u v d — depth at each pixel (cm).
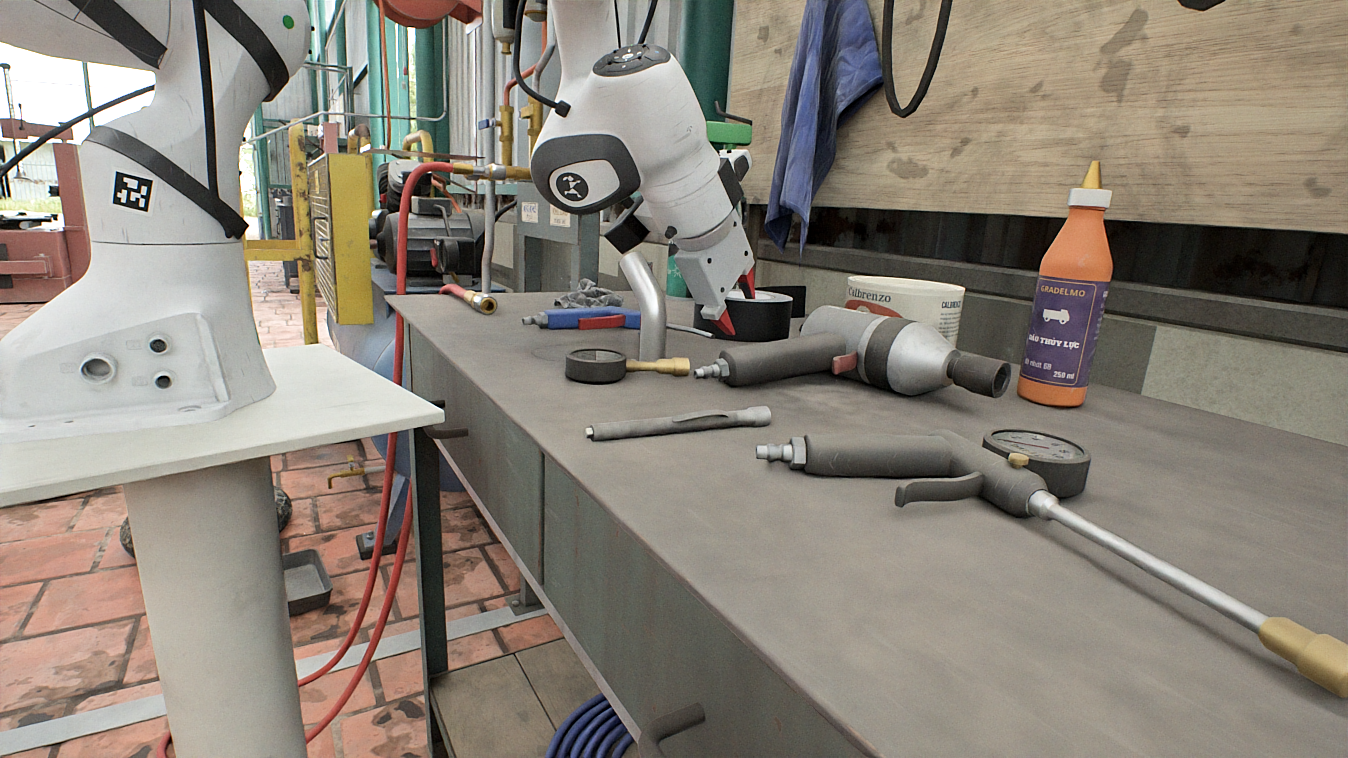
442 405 78.1
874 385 60.1
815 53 90.6
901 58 86.2
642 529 31.4
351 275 173.8
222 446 47.2
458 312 87.8
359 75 676.4
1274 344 65.6
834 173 98.4
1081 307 55.0
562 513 46.8
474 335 73.6
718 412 45.6
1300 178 52.7
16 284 504.3
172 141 49.3
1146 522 35.1
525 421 45.8
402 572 176.3
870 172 92.5
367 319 178.6
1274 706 21.2
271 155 1185.0
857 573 28.5
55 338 47.2
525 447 52.8
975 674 22.3
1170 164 60.9
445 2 260.1
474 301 87.1
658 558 29.4
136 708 122.1
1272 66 53.5
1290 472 44.2
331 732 121.7
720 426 46.2
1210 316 70.1
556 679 117.6
